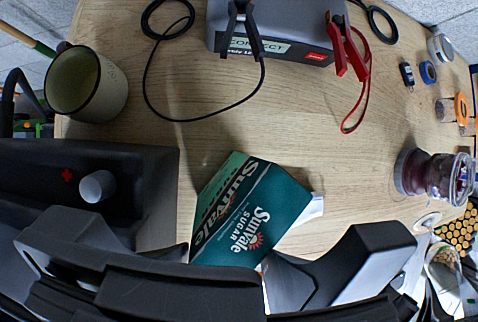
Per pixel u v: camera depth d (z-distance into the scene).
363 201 0.328
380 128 0.321
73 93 0.231
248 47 0.238
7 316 0.656
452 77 0.354
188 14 0.264
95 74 0.249
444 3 0.212
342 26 0.201
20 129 0.854
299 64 0.292
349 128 0.312
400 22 0.314
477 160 0.406
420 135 0.340
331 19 0.192
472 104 0.382
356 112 0.312
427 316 0.142
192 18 0.259
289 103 0.295
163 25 0.261
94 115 0.208
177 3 0.260
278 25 0.200
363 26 0.302
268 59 0.286
